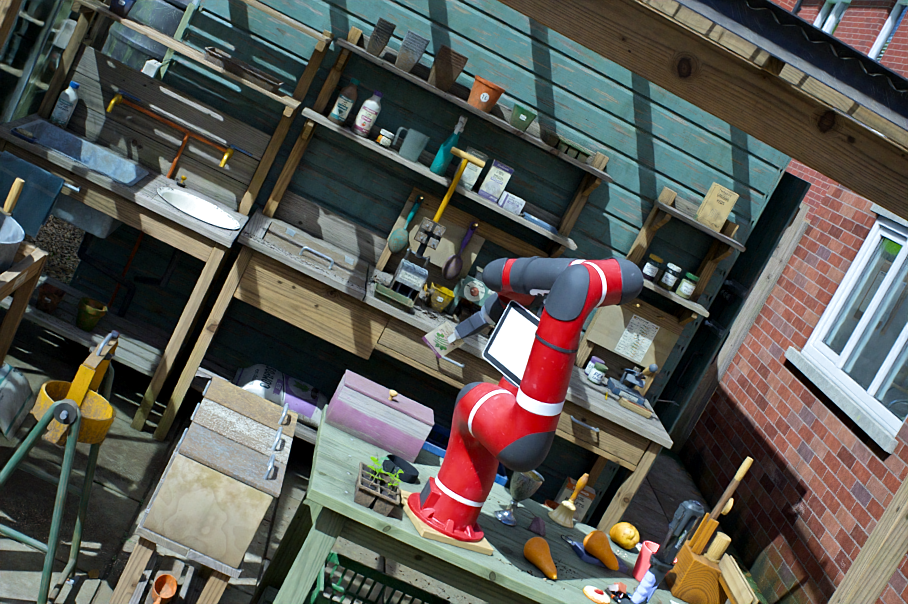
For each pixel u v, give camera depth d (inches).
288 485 198.49
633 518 271.68
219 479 119.57
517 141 204.78
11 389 170.01
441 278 208.26
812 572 249.26
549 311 110.47
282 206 204.32
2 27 108.78
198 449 120.57
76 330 188.65
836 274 302.84
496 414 116.72
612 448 193.51
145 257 206.66
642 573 138.55
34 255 136.93
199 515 120.36
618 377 213.61
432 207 202.42
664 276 204.79
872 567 124.34
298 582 123.60
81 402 124.06
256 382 195.70
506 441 114.87
